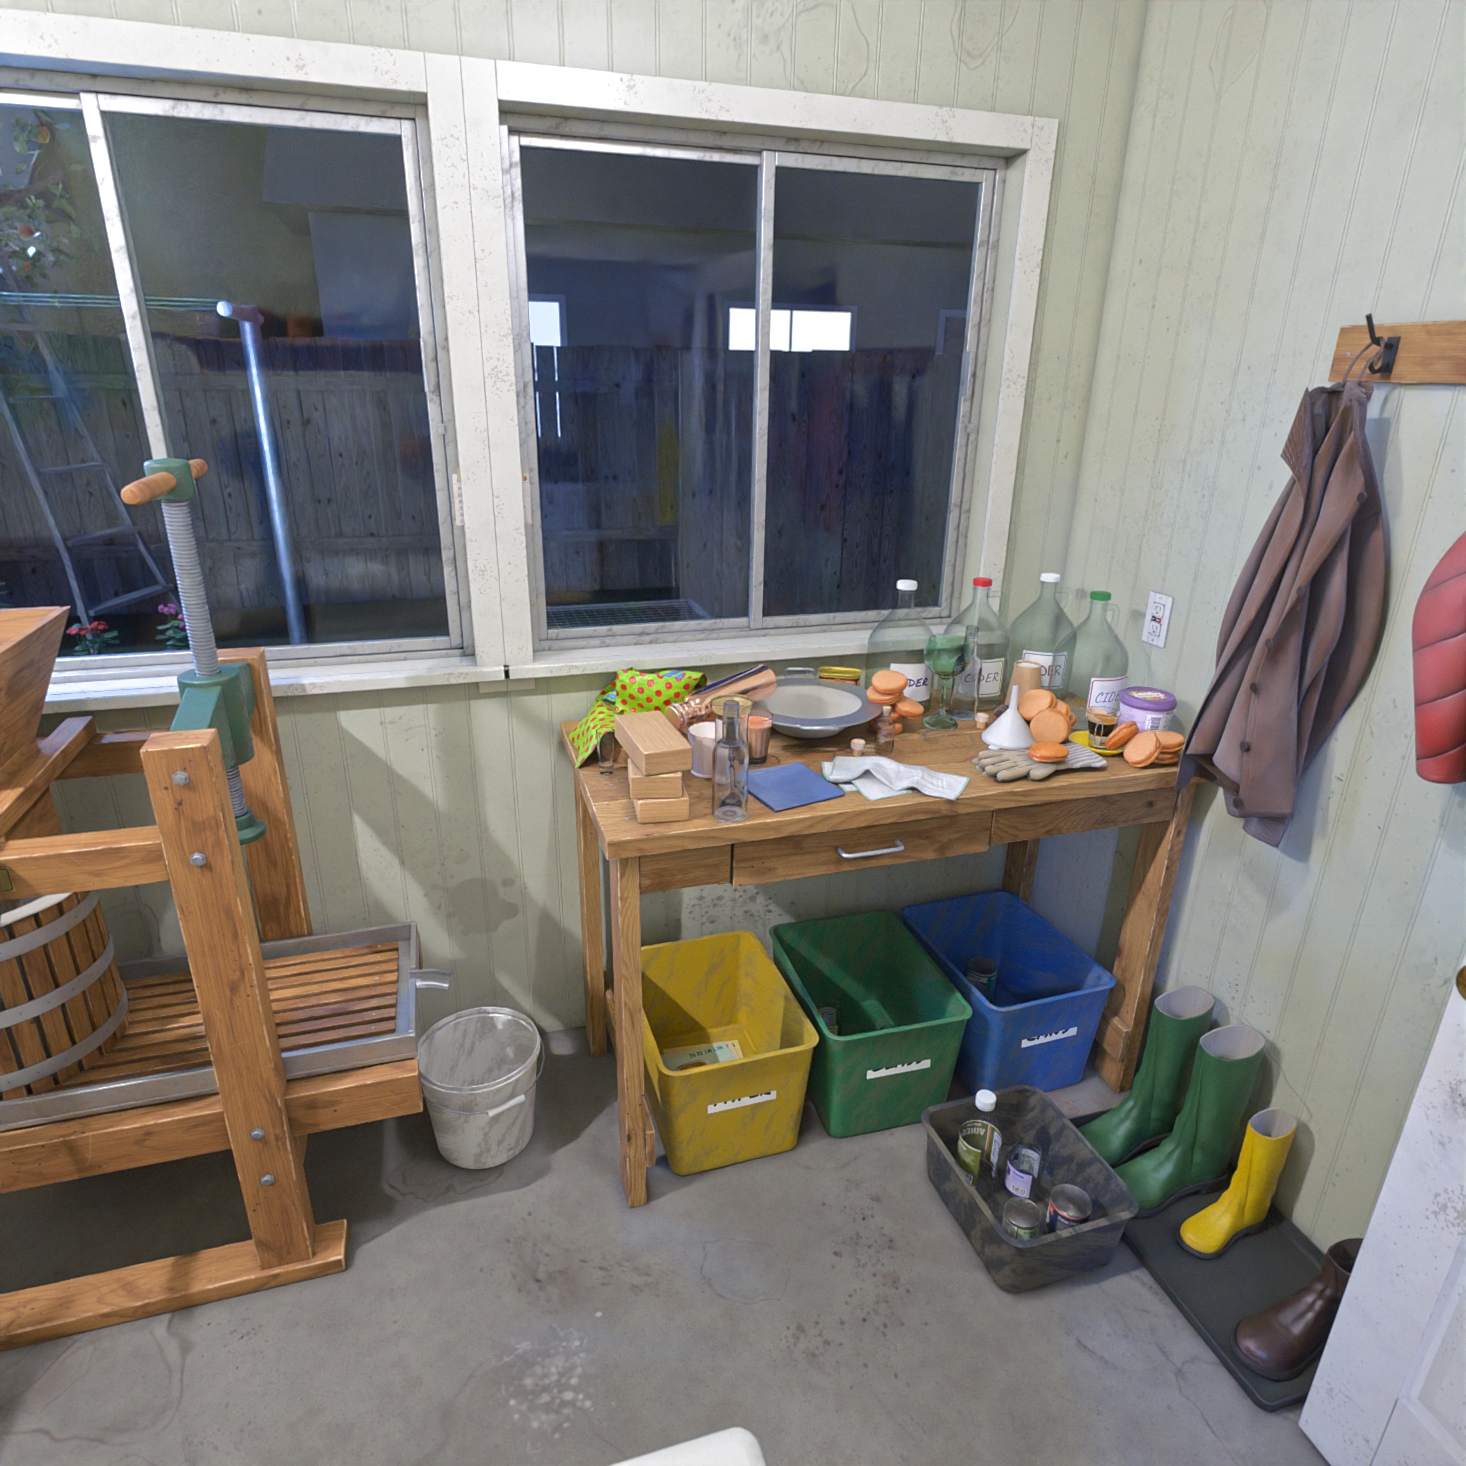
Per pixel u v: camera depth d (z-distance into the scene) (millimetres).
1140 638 2145
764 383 2072
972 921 2527
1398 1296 1327
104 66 1518
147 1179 1961
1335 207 1597
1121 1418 1538
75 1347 1624
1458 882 1503
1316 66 1607
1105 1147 2011
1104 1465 1471
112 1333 1648
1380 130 1512
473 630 2031
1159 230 1977
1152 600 2090
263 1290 1729
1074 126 1995
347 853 2091
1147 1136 2053
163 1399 1544
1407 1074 1618
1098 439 2218
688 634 2227
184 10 1514
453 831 2147
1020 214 2024
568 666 2047
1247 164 1756
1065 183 2033
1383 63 1497
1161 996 2007
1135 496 2118
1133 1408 1553
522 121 1761
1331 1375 1451
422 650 2067
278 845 1928
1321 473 1538
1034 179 1994
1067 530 2342
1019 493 2266
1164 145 1943
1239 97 1759
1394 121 1489
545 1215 1892
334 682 1914
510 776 2140
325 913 2126
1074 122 1992
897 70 1855
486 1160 1986
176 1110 1608
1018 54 1911
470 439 1850
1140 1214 1892
